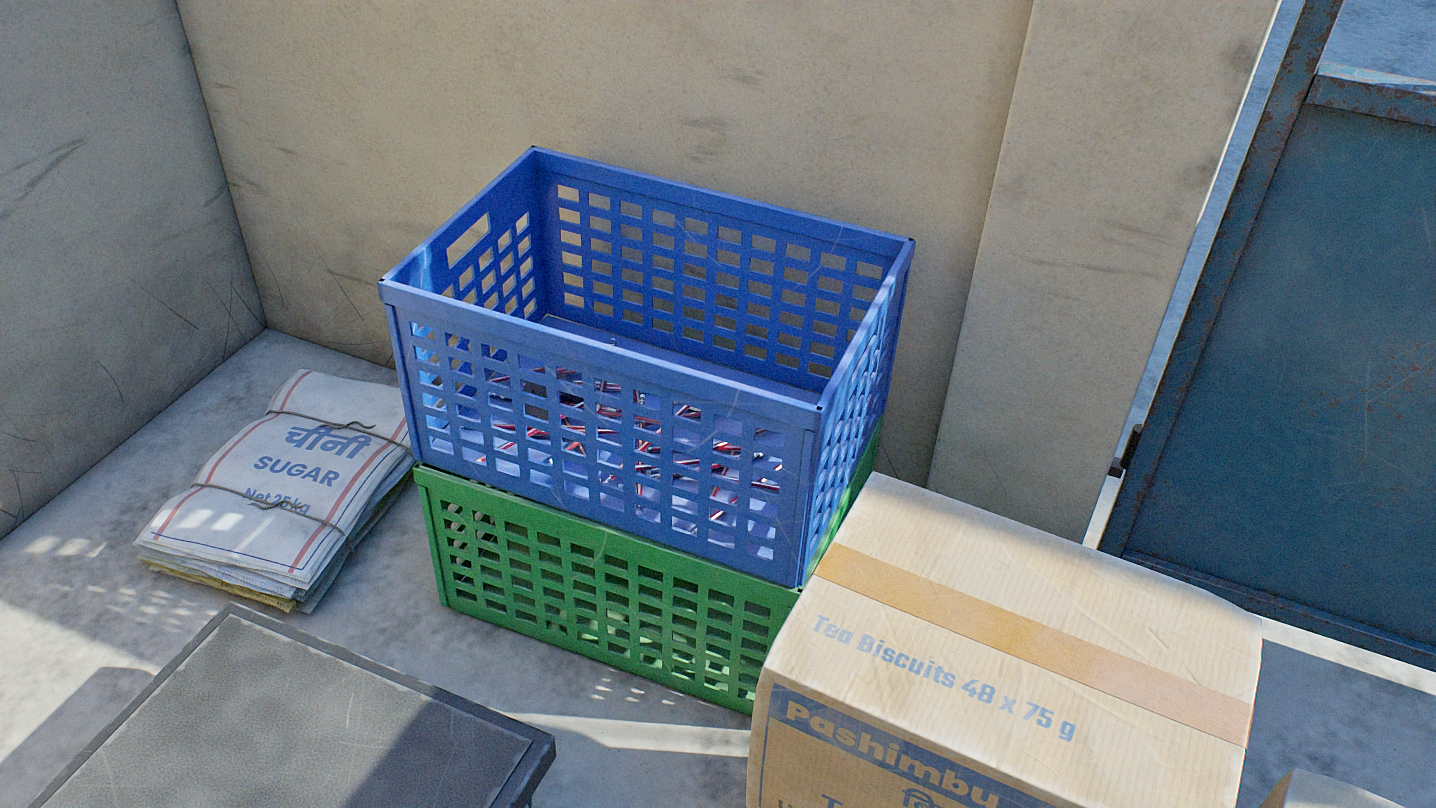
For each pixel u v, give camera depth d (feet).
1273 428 4.927
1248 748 5.152
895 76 4.497
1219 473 5.170
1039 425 5.054
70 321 5.814
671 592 4.820
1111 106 4.095
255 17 5.673
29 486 5.883
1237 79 3.874
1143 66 3.970
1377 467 4.841
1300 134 4.176
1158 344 7.371
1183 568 5.562
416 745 4.398
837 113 4.693
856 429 4.711
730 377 5.413
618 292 5.464
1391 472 4.829
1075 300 4.614
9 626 5.439
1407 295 4.366
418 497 6.139
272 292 6.939
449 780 4.292
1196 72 3.913
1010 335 4.836
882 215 4.893
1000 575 3.654
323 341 7.025
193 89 6.102
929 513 3.844
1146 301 4.491
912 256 4.708
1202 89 3.938
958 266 4.891
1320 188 4.260
